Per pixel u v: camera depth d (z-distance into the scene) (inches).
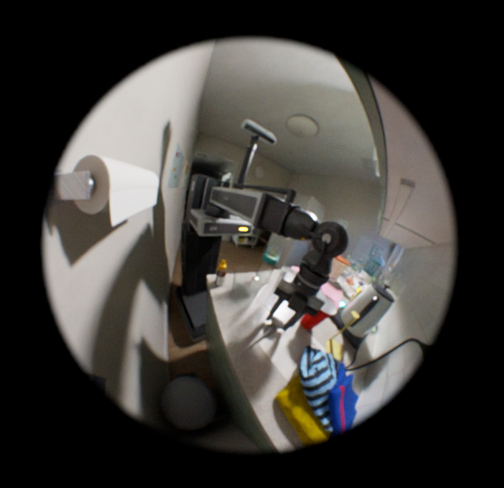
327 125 27.58
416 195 3.39
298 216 8.13
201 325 27.89
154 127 9.60
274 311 10.01
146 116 6.31
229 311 11.41
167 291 40.15
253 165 93.04
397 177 4.00
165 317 30.09
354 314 8.00
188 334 30.72
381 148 3.19
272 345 8.67
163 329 25.35
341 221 69.72
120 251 9.99
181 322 33.77
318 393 3.23
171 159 25.44
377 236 46.58
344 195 65.96
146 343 12.47
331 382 3.79
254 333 9.63
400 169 3.16
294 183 111.36
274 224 9.79
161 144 15.09
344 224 67.66
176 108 12.42
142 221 16.71
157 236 27.81
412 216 5.85
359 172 47.04
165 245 38.95
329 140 36.53
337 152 42.36
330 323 12.12
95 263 5.22
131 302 11.57
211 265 36.81
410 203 4.77
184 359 22.35
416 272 7.67
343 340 9.34
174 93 8.04
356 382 3.94
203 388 10.53
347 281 19.86
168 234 43.34
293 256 87.45
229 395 7.88
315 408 2.41
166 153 19.83
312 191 92.15
